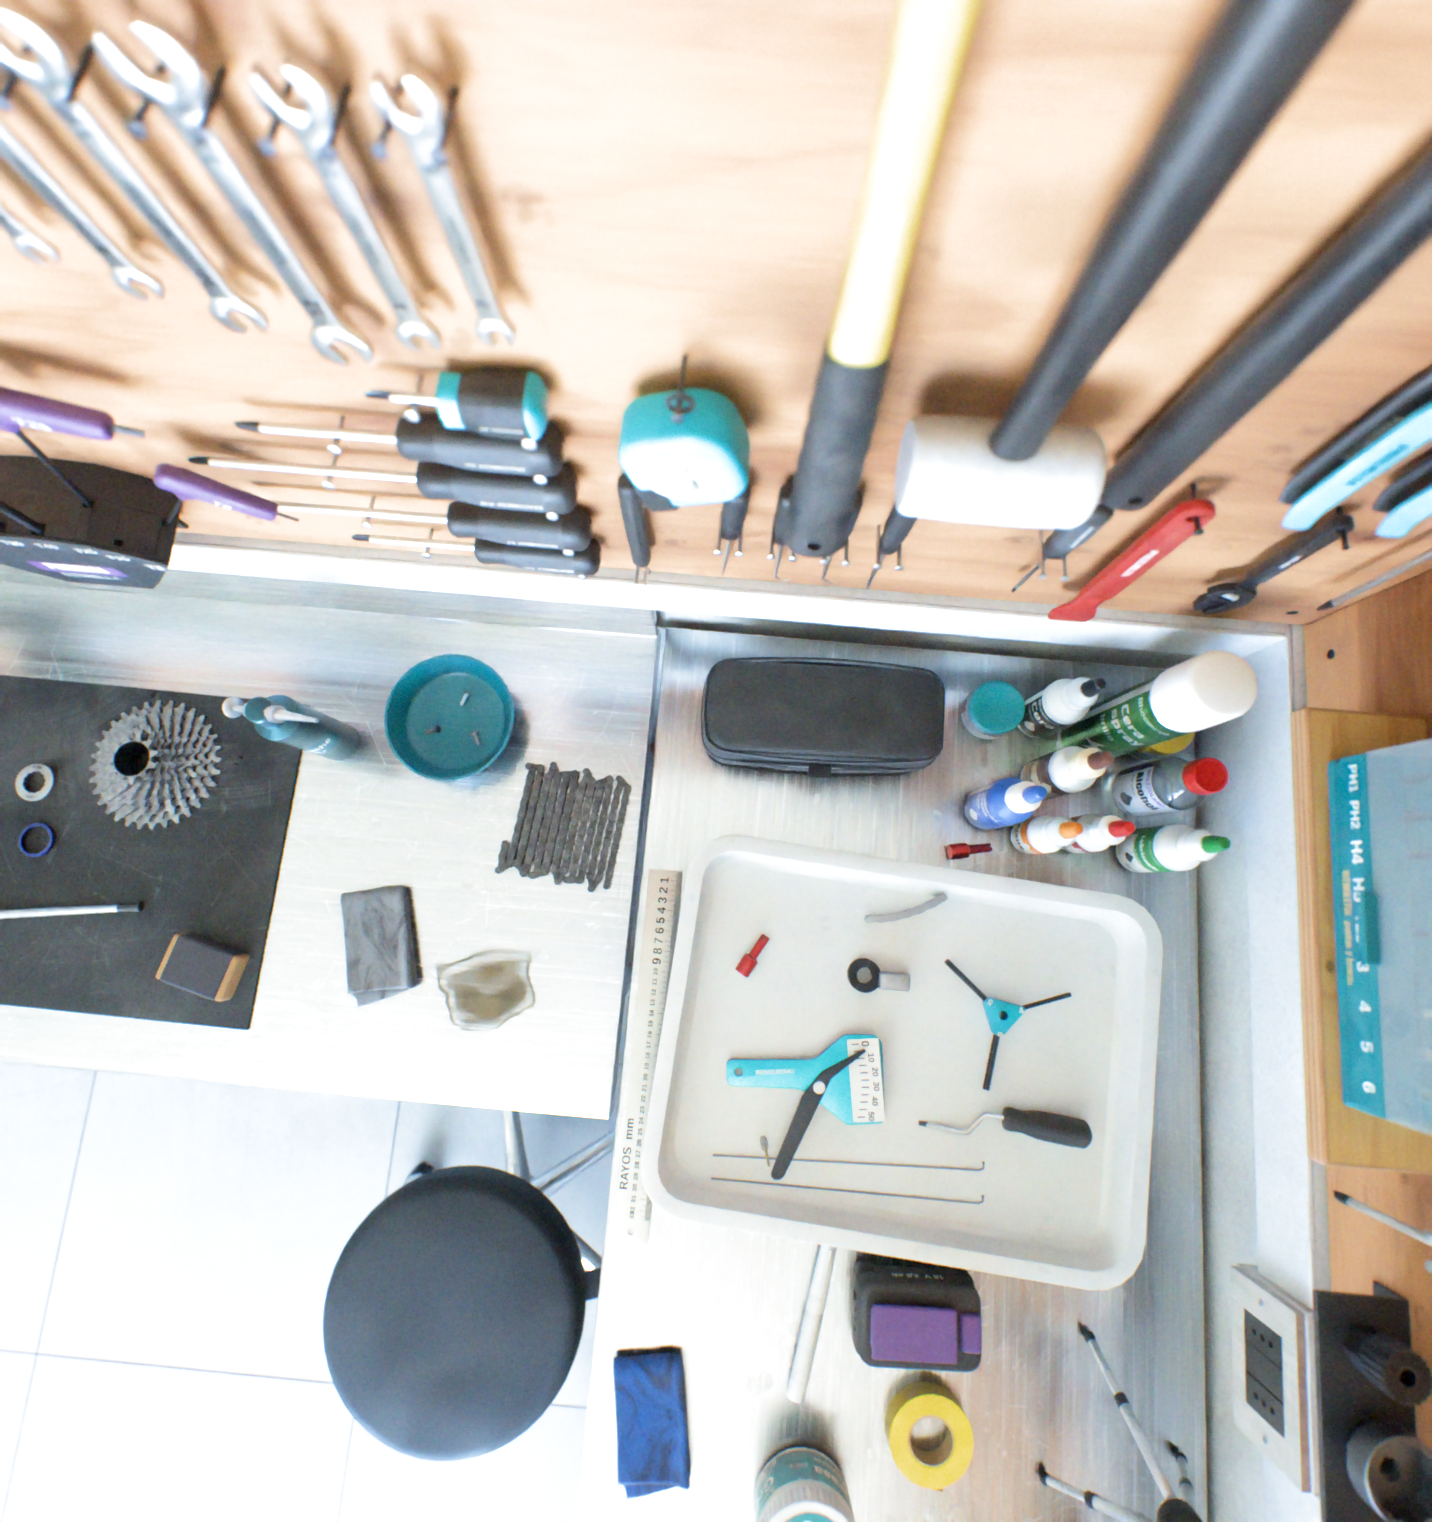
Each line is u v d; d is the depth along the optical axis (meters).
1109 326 0.306
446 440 0.477
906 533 0.543
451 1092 0.788
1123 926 0.802
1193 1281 0.758
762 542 0.626
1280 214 0.303
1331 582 0.608
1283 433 0.434
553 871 0.819
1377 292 0.336
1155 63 0.254
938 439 0.399
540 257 0.357
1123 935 0.805
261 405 0.496
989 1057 0.781
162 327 0.429
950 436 0.400
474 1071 0.791
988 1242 0.749
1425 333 0.355
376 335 0.420
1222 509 0.518
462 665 0.834
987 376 0.409
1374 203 0.296
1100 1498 0.670
